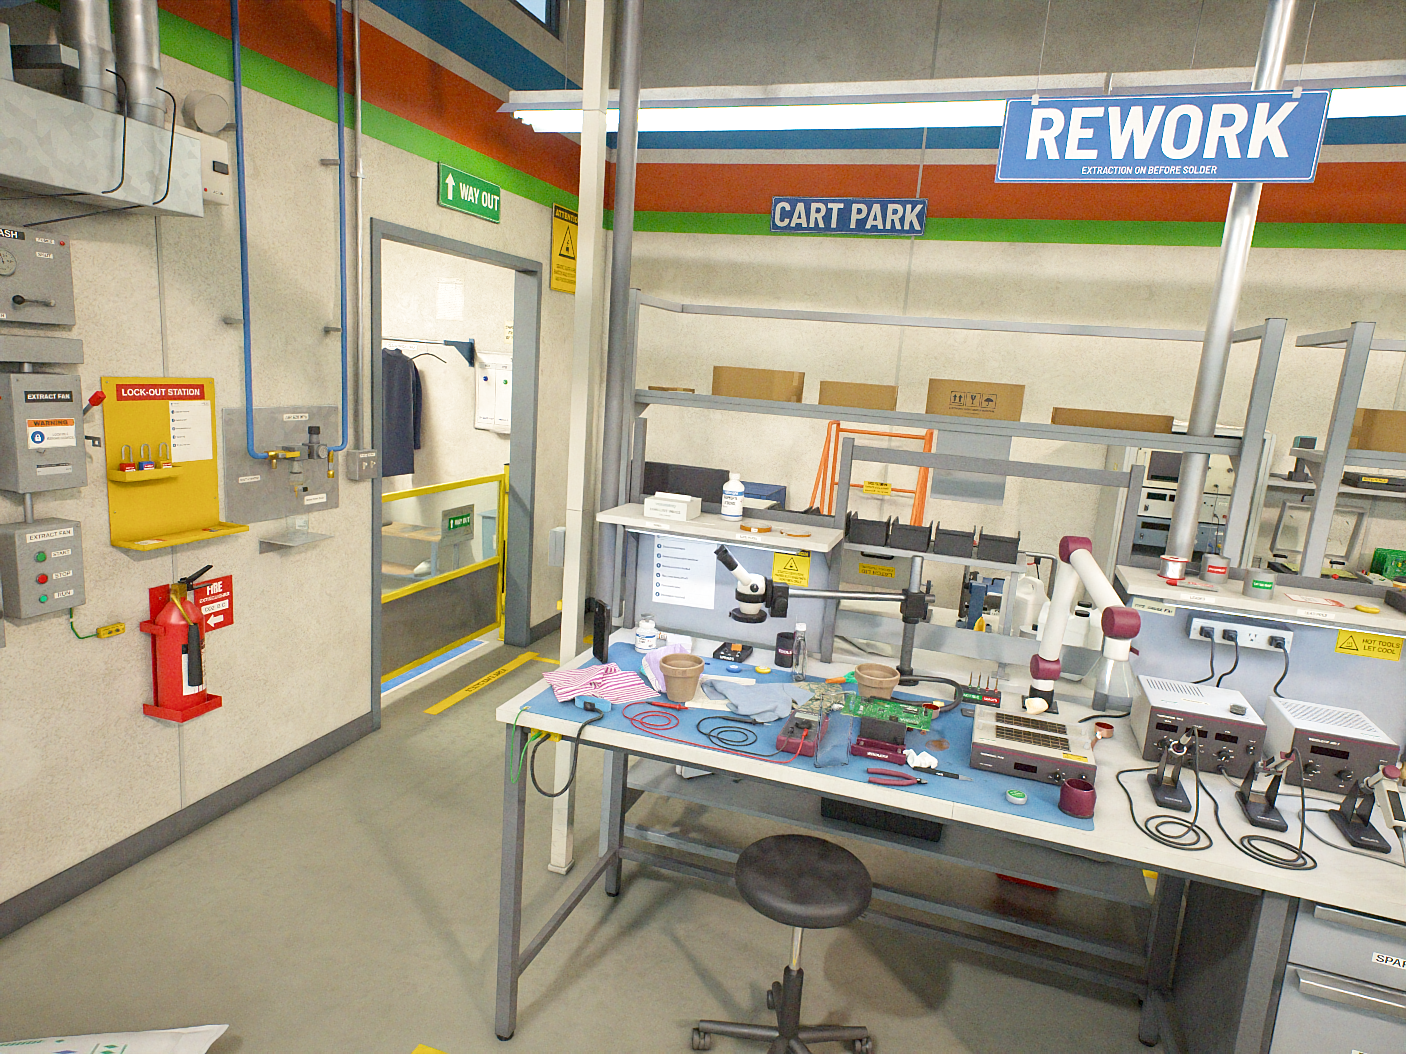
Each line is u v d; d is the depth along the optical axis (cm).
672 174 536.9
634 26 238.5
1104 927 293.0
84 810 270.6
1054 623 226.7
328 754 369.0
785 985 216.9
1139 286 469.9
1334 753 195.5
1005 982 262.4
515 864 216.6
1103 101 215.9
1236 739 199.1
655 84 531.7
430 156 383.7
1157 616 229.1
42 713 254.5
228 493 304.0
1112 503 437.8
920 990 255.9
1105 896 259.2
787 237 521.8
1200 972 214.3
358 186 341.6
